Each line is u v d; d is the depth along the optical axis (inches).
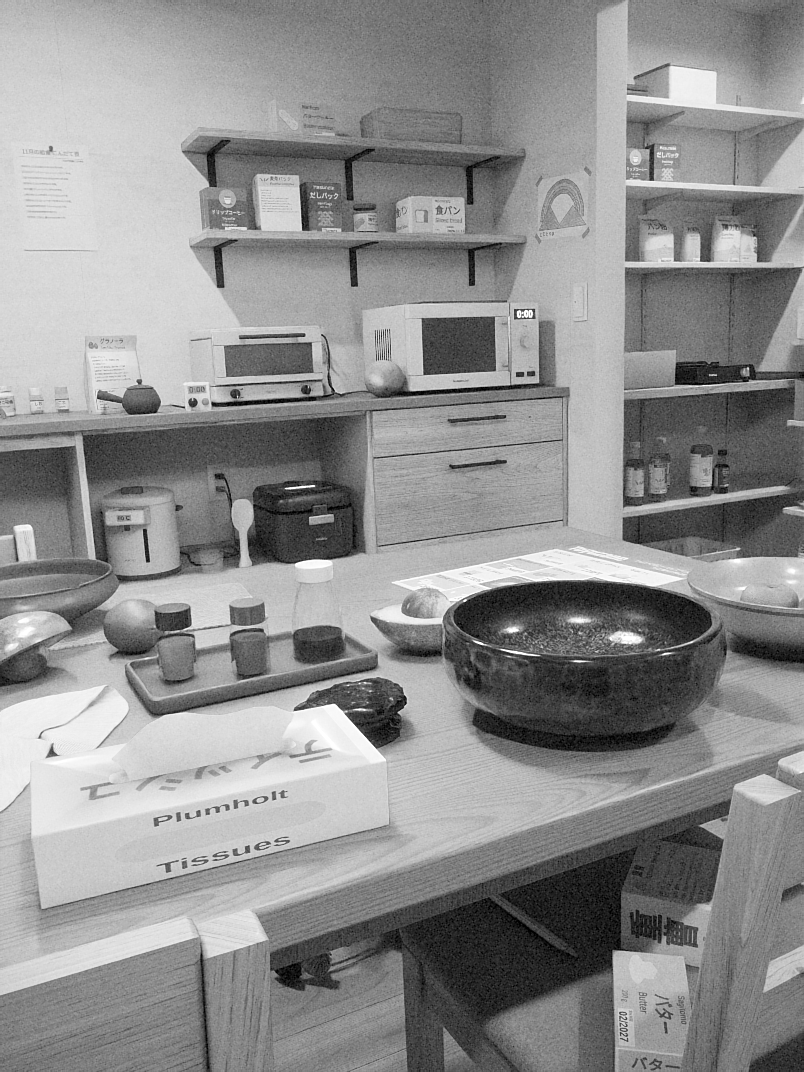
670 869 36.76
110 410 100.87
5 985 14.69
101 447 111.47
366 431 109.07
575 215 113.78
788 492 142.59
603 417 115.39
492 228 130.65
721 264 137.19
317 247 119.23
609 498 117.95
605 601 36.28
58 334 107.67
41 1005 14.85
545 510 121.22
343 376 124.34
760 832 20.49
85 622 45.64
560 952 35.95
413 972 38.00
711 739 29.85
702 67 130.93
